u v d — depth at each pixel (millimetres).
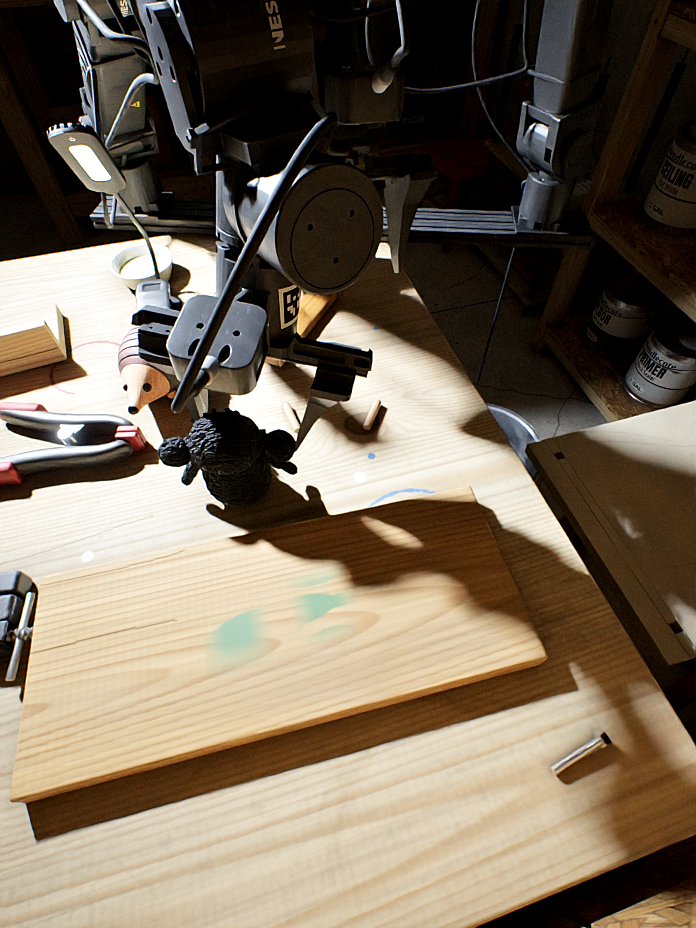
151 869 293
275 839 300
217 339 261
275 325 324
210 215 698
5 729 337
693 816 305
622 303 1387
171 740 316
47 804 312
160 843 300
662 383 1334
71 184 2031
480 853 295
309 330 574
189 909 282
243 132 244
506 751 326
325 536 400
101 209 712
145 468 465
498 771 320
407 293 620
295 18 230
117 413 507
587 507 588
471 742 329
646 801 309
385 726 336
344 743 330
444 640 350
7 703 347
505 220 681
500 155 1701
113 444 454
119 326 589
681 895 280
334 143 281
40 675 340
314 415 372
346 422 496
